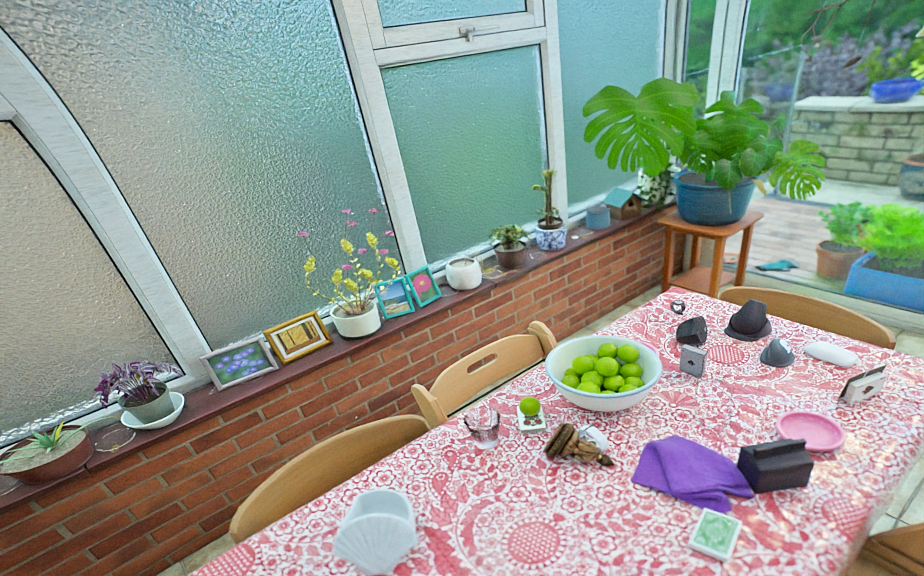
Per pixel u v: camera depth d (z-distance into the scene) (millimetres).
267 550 1040
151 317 1619
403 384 2184
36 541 1533
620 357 1332
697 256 3041
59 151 1329
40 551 1552
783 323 1551
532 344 1625
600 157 2415
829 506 1004
